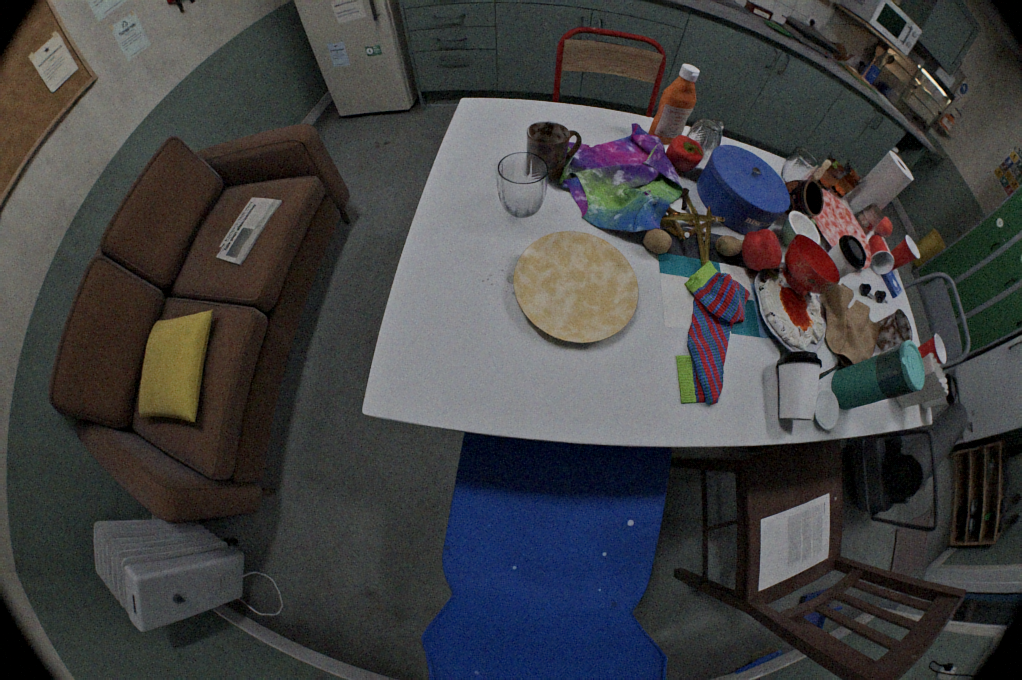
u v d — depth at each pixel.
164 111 0.719
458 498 0.619
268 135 0.913
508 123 0.672
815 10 0.879
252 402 0.866
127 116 0.537
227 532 0.905
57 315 0.417
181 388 0.634
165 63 0.596
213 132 1.061
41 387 0.327
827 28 0.944
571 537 0.610
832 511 0.572
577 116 0.689
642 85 1.497
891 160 0.438
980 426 0.623
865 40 0.828
